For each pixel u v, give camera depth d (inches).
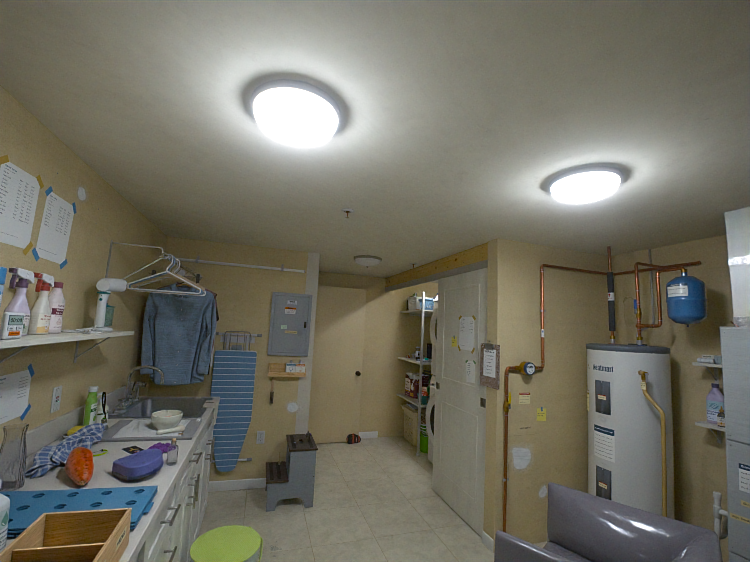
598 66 33.76
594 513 60.89
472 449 102.69
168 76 38.46
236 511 101.88
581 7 27.54
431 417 148.36
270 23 30.98
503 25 29.93
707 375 84.60
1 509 29.23
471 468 102.19
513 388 95.67
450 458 113.63
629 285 106.78
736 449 61.73
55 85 40.19
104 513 32.50
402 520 102.31
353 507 108.54
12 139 43.23
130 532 35.01
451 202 73.76
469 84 37.77
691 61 31.93
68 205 57.78
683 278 78.99
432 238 103.90
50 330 49.60
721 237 84.29
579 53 32.34
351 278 185.96
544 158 52.90
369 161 57.24
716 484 80.00
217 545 64.91
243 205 82.33
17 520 33.39
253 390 118.35
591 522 60.34
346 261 148.66
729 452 62.70
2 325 35.81
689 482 85.57
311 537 91.49
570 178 56.56
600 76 35.08
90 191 64.70
